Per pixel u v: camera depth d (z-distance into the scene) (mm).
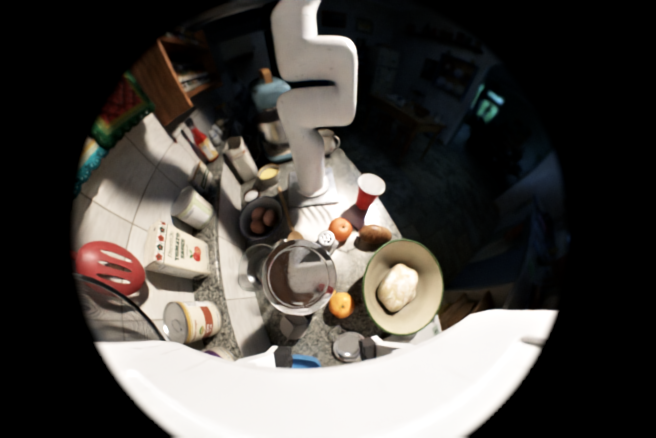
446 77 1089
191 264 173
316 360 248
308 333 304
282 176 517
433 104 1811
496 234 1016
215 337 167
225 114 556
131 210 97
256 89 274
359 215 434
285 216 442
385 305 290
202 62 207
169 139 183
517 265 347
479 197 1559
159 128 143
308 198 451
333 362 267
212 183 315
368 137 2098
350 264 374
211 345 160
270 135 428
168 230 141
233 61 683
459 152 2134
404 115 1211
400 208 1477
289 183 483
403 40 1090
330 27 1065
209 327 147
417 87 1860
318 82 2117
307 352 282
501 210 1330
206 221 253
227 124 505
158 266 112
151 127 118
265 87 272
